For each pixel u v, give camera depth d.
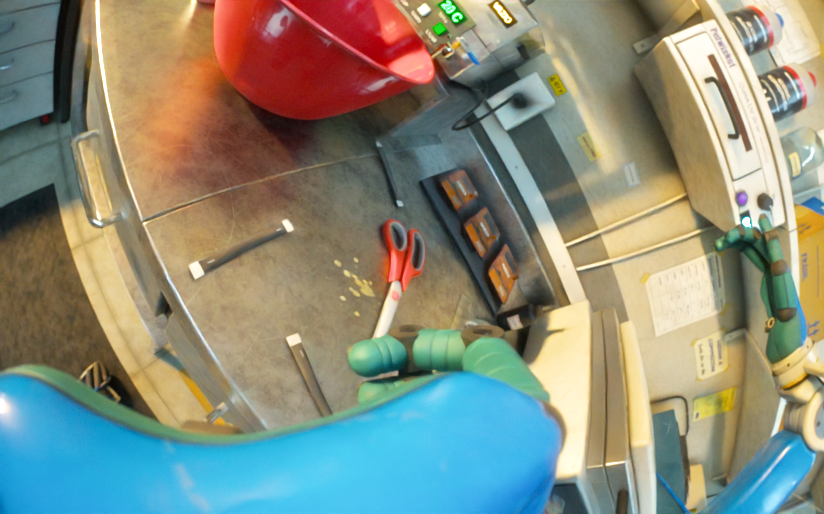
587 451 0.305
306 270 0.285
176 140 0.210
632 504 0.273
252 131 0.281
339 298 0.305
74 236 0.575
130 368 0.636
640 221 0.544
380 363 0.106
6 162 0.345
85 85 0.610
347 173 0.378
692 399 0.601
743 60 0.173
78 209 0.596
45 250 0.479
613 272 0.617
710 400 0.567
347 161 0.386
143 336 0.702
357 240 0.352
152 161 0.189
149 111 0.190
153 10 0.193
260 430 0.213
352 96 0.260
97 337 0.577
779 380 0.143
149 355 0.699
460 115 0.587
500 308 0.584
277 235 0.266
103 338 0.592
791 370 0.128
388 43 0.363
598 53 0.444
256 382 0.211
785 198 0.205
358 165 0.400
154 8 0.194
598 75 0.466
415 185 0.496
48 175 0.501
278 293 0.254
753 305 0.400
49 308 0.464
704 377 0.563
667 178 0.479
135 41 0.177
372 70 0.222
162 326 0.617
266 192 0.276
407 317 0.372
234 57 0.207
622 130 0.491
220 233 0.227
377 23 0.354
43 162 0.481
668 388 0.634
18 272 0.387
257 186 0.270
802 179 0.273
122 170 0.168
